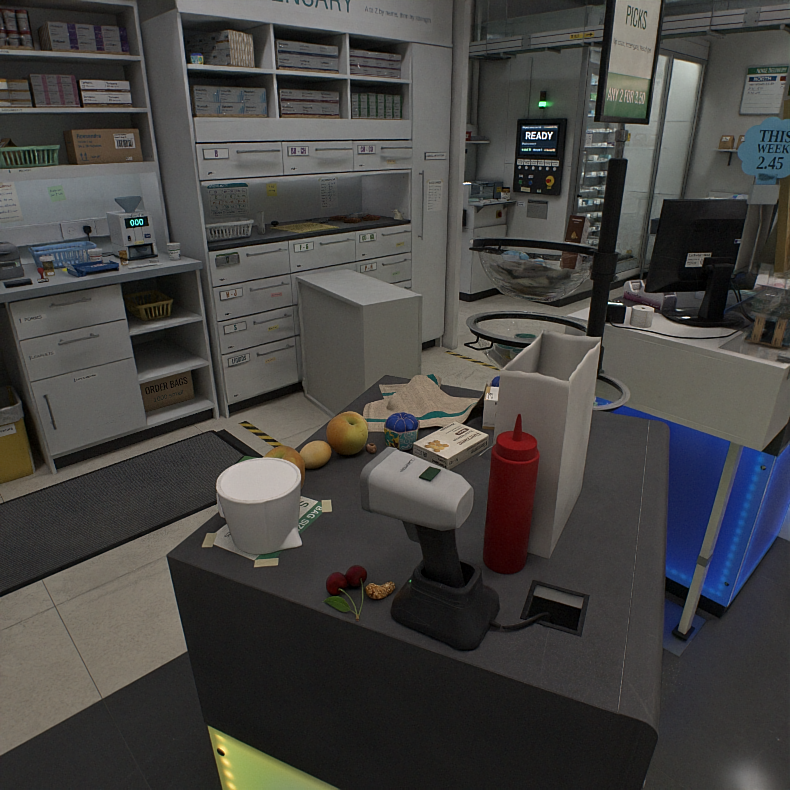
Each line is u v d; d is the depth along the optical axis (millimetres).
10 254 2599
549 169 5091
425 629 619
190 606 767
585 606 657
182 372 3271
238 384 3309
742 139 5933
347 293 2939
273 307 3313
